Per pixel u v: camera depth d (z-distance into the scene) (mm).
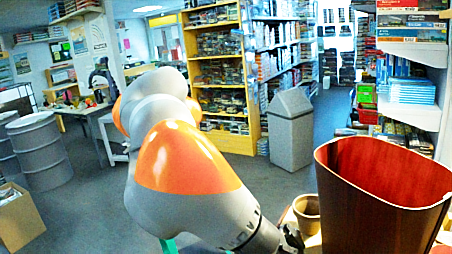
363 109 2128
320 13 6193
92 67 3805
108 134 4199
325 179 544
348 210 491
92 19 3445
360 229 473
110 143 4145
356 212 470
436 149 1271
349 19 5596
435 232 404
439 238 643
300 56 4599
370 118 2142
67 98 3805
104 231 2113
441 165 470
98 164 3424
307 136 2740
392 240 414
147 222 333
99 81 3832
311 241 756
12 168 3259
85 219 2282
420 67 1734
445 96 1162
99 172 3194
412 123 1309
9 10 3237
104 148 3962
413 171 542
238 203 357
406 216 380
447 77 1129
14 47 5272
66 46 6498
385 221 411
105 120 3052
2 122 3087
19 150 2607
